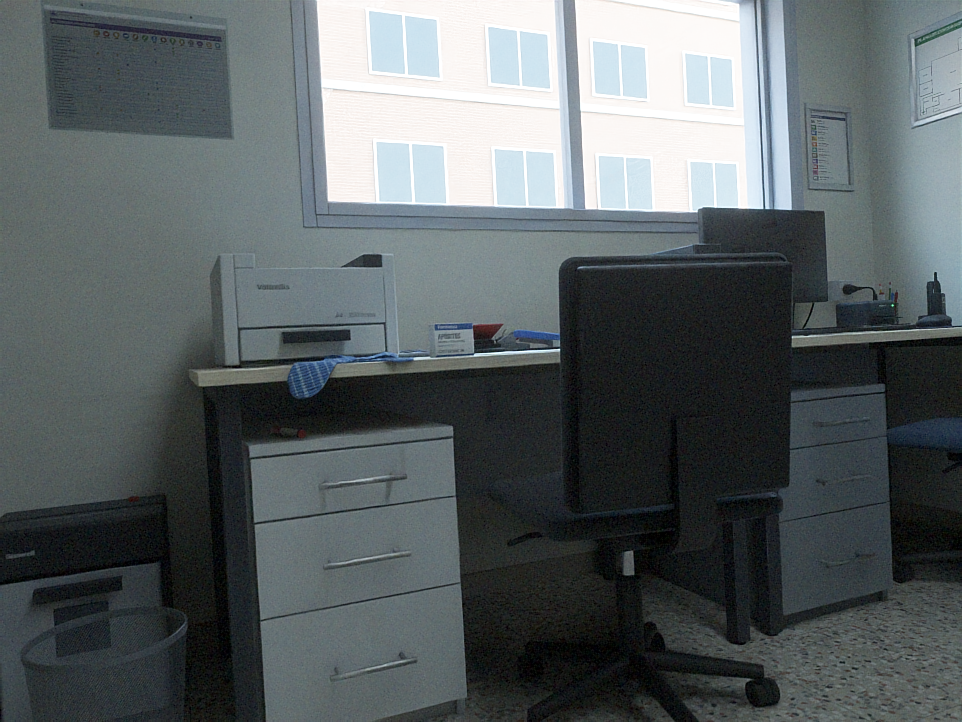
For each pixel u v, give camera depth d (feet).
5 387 5.732
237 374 4.165
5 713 4.761
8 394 5.740
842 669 5.298
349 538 4.584
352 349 5.182
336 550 4.552
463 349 5.017
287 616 4.437
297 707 4.457
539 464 7.235
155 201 6.155
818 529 6.150
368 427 5.046
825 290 8.225
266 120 6.511
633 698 5.035
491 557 7.371
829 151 9.193
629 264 3.922
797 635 5.928
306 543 4.479
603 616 6.557
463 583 7.230
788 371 4.146
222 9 6.366
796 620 6.192
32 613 4.820
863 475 6.171
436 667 4.811
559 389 7.324
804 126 9.038
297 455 4.458
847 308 8.482
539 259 7.586
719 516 4.288
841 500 6.255
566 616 6.604
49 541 4.853
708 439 3.996
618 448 3.908
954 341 8.208
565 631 6.263
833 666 5.352
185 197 6.248
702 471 3.992
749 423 4.110
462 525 7.247
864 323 8.268
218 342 5.355
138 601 5.069
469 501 7.277
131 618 4.610
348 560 4.449
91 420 5.967
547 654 5.283
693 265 3.931
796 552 6.053
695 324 3.960
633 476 3.948
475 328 6.533
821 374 8.725
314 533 4.498
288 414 6.280
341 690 4.563
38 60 5.821
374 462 4.647
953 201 8.505
